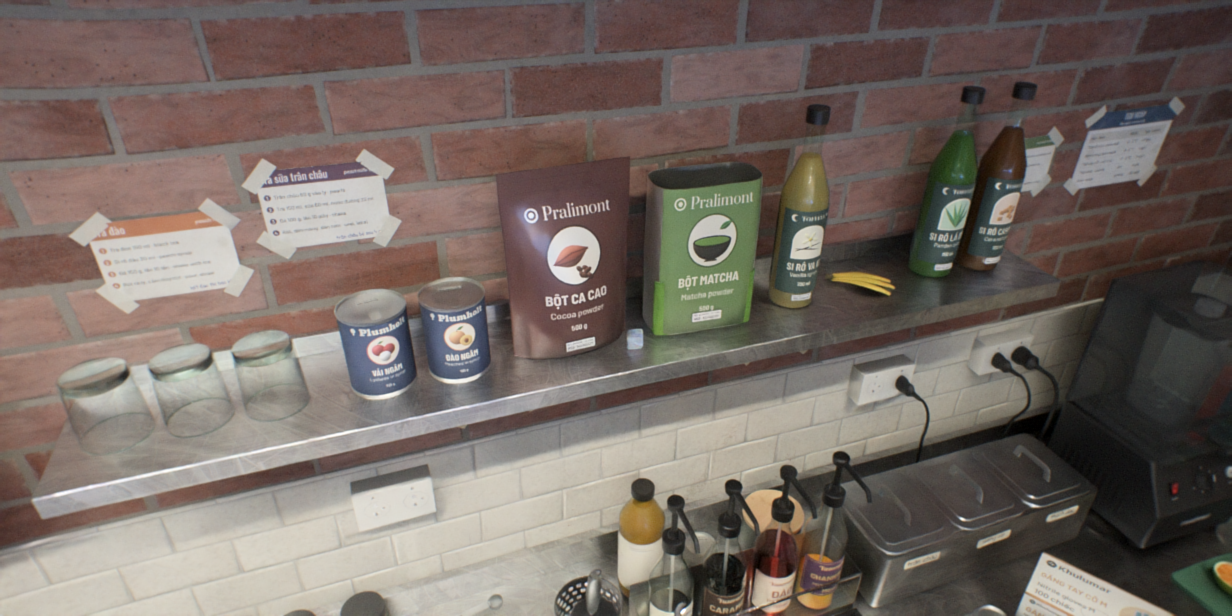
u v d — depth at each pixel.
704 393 1.389
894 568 1.332
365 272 1.040
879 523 1.373
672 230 1.015
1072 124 1.380
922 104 1.238
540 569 1.432
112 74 0.826
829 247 1.301
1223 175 1.608
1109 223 1.562
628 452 1.394
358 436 0.928
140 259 0.926
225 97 0.875
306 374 1.018
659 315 1.085
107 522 1.092
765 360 1.405
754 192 1.022
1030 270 1.299
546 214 0.963
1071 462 1.613
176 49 0.834
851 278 1.242
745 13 1.051
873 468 1.654
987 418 1.752
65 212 0.876
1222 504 1.514
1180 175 1.560
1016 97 1.162
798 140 1.187
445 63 0.941
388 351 0.946
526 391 0.991
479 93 0.972
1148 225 1.607
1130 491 1.495
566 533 1.442
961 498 1.429
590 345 1.054
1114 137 1.432
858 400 1.497
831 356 1.461
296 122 0.915
